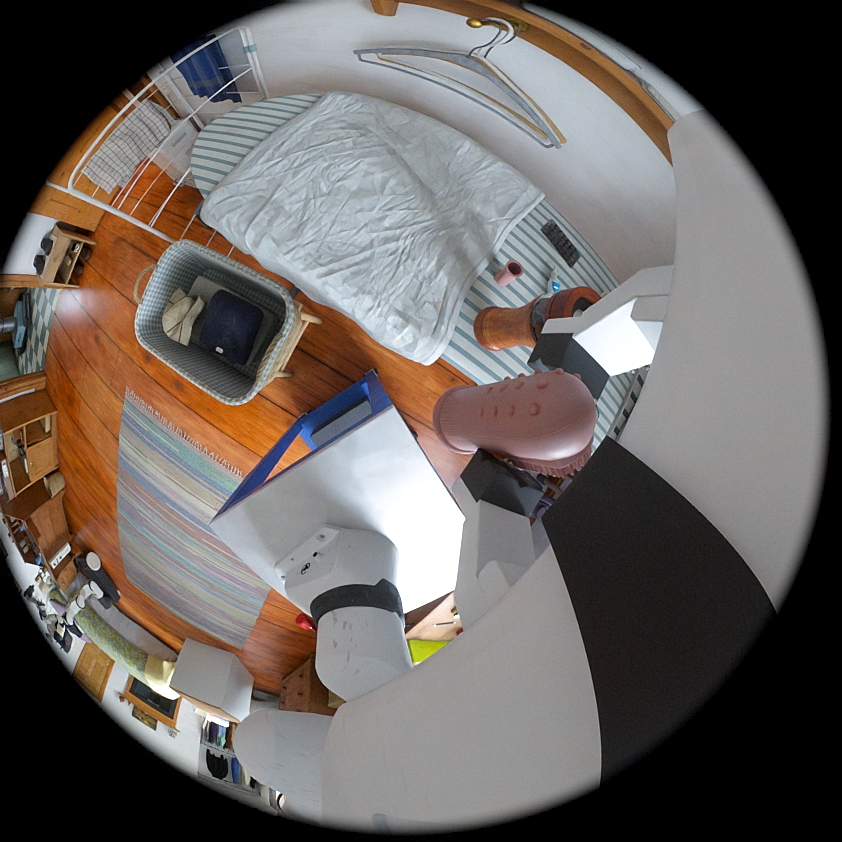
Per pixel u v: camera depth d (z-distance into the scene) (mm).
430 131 280
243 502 350
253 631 1471
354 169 288
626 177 253
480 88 234
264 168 260
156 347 480
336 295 336
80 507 982
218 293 496
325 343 1151
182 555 1237
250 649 1530
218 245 945
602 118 156
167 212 802
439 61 182
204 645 1444
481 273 356
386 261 331
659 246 339
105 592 990
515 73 155
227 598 1358
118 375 949
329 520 376
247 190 265
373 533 387
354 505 377
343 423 916
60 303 628
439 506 399
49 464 703
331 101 231
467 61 125
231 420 1146
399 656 200
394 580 335
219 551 1271
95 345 855
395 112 260
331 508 373
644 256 407
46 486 641
